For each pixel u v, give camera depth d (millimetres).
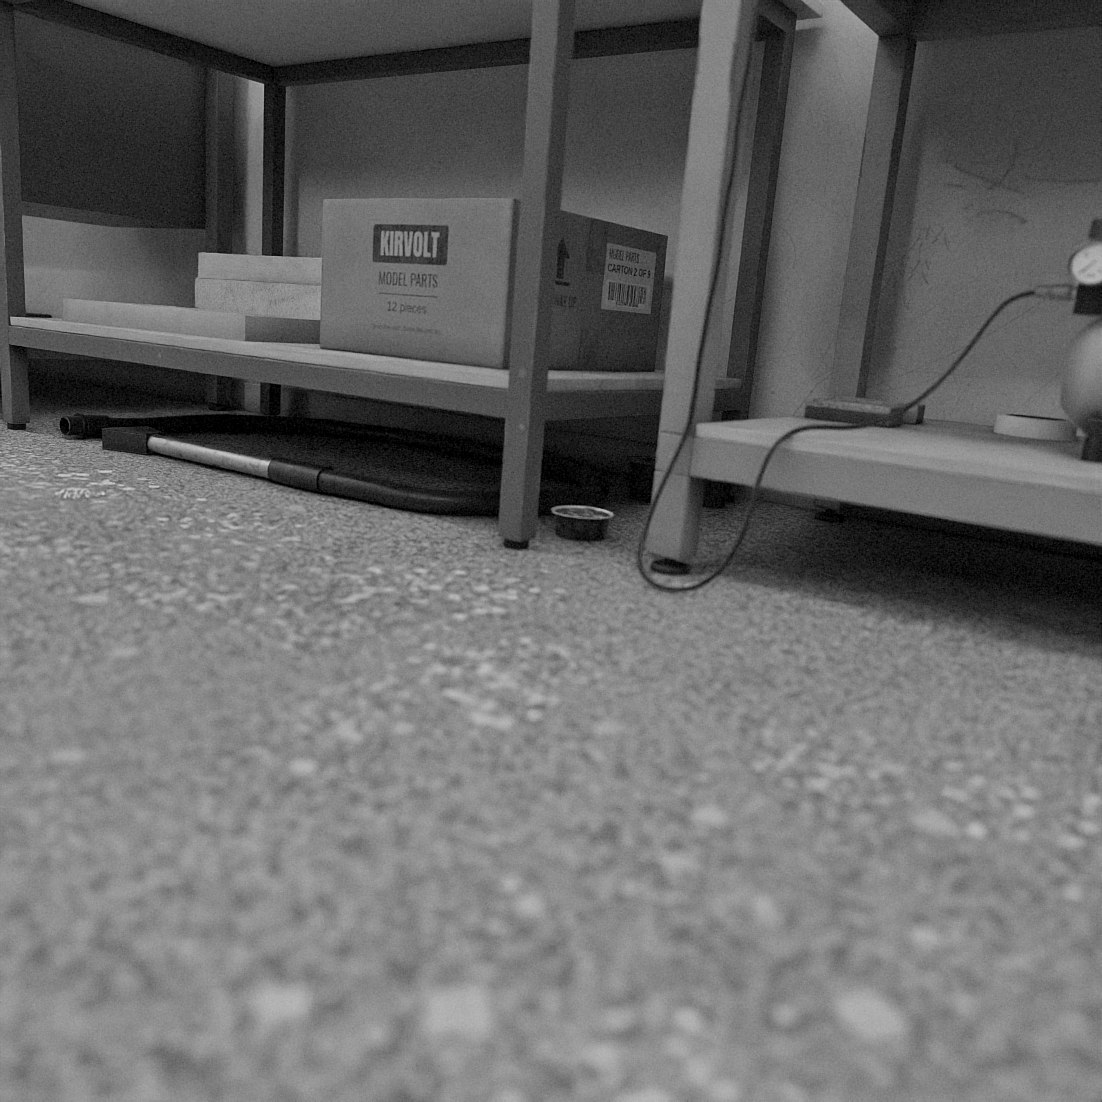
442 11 1707
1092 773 700
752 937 476
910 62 1472
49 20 1835
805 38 1622
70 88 2083
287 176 2349
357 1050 383
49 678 719
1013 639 1020
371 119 2176
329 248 1498
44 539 1107
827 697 808
